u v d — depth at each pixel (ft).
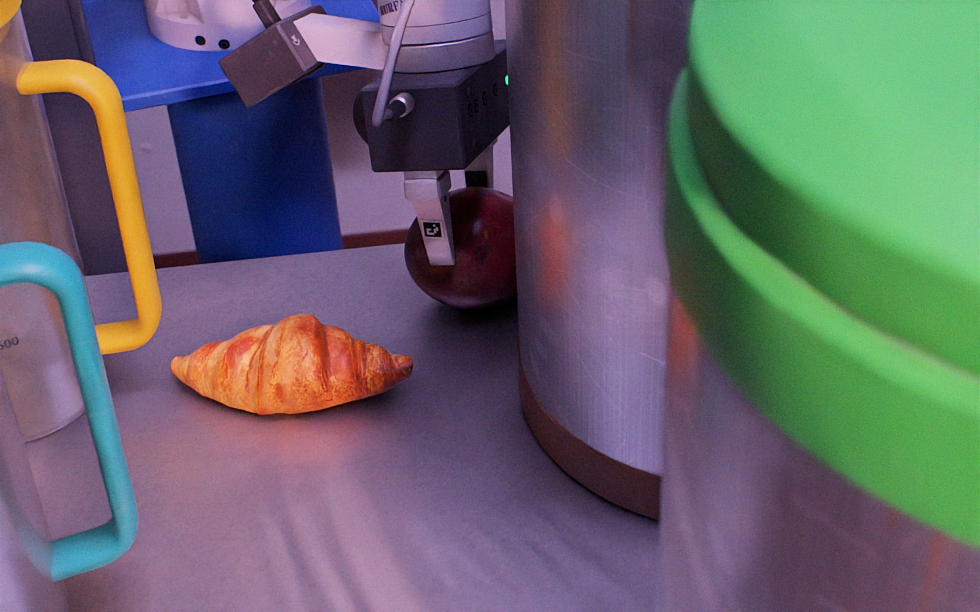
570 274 2.159
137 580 2.266
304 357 2.516
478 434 2.518
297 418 2.570
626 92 1.895
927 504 0.848
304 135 3.772
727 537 1.059
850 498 0.903
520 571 2.253
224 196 3.792
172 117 3.749
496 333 2.751
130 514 2.094
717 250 0.938
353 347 2.569
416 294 2.864
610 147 1.963
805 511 0.947
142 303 2.495
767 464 0.967
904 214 0.798
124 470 2.055
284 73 2.638
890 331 0.827
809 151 0.854
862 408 0.851
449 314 2.806
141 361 2.720
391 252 2.988
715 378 1.007
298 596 2.227
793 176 0.851
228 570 2.277
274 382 2.514
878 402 0.838
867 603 0.936
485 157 2.855
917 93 0.859
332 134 7.272
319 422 2.559
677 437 1.134
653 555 2.270
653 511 2.315
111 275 2.956
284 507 2.387
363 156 7.372
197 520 2.370
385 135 2.531
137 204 2.407
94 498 2.421
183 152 3.785
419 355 2.705
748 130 0.892
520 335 2.472
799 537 0.965
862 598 0.938
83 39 6.511
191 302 2.869
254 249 3.887
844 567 0.938
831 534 0.934
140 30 3.637
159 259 7.563
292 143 3.750
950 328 0.791
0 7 2.151
